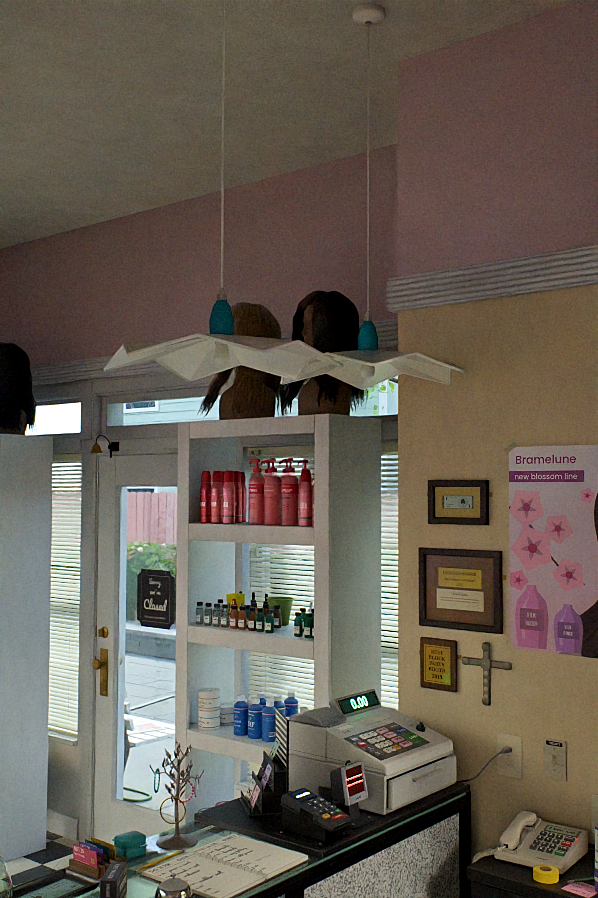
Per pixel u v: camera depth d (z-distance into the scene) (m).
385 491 4.094
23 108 3.724
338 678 3.596
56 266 5.513
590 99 2.868
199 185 4.636
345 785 2.532
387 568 4.070
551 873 2.498
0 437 4.938
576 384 2.863
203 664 4.155
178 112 3.751
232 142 4.067
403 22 3.031
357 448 3.722
